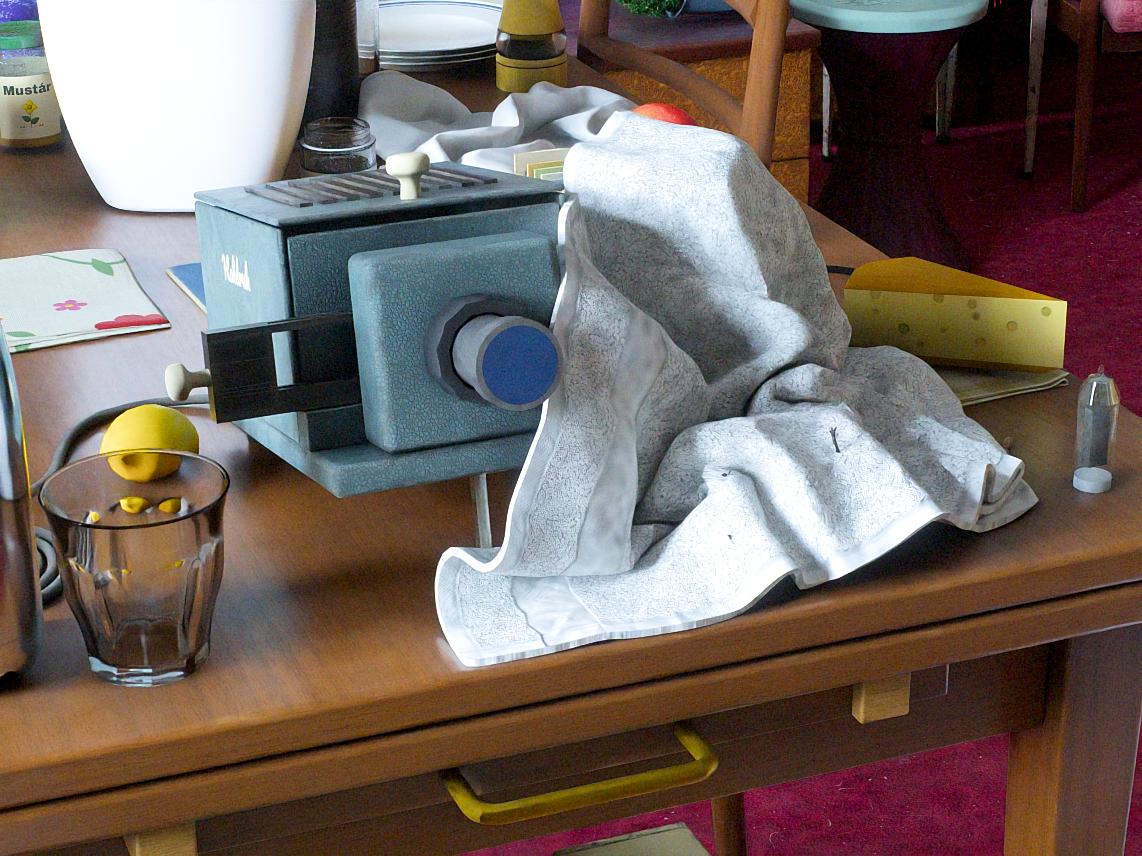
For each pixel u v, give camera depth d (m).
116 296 1.573
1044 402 1.407
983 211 4.166
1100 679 1.325
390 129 1.854
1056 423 1.378
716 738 1.209
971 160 4.440
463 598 1.165
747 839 2.371
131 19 1.672
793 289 1.357
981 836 2.371
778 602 1.179
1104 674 1.325
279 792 1.101
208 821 1.118
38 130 1.876
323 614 1.171
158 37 1.675
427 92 1.904
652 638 1.148
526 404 1.100
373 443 1.175
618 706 1.153
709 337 1.274
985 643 1.222
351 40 1.887
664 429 1.219
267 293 1.211
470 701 1.121
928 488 1.245
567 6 3.517
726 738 1.211
